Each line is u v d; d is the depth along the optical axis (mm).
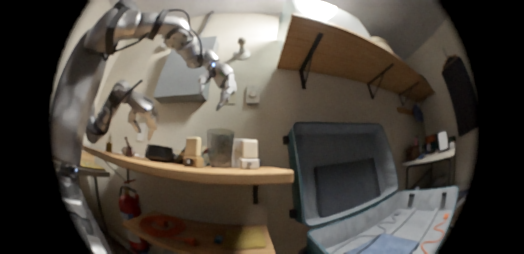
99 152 166
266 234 465
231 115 718
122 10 69
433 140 692
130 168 182
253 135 702
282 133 721
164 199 541
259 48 876
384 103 906
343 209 479
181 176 200
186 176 201
